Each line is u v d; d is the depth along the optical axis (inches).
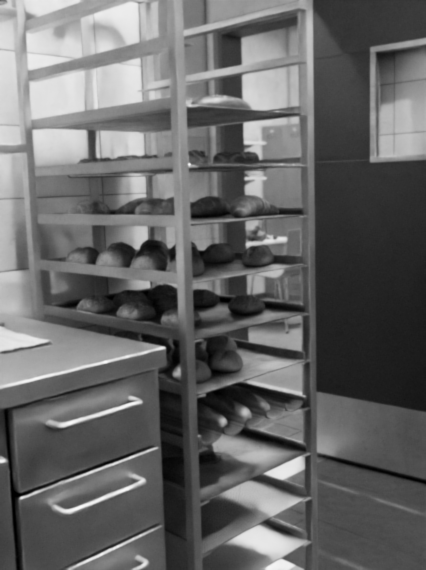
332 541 95.97
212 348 75.57
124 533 55.42
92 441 52.52
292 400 74.01
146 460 56.44
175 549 74.67
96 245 82.58
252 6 153.45
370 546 94.34
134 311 69.83
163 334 63.45
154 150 86.52
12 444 48.25
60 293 83.39
